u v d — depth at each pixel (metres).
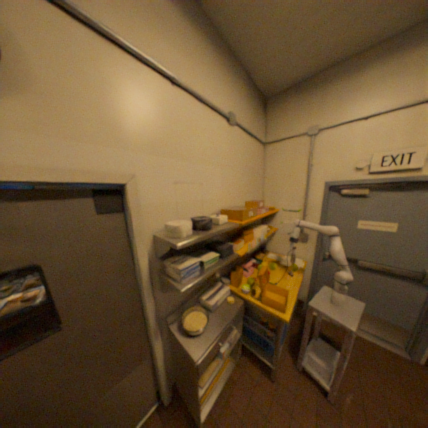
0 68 0.401
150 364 1.031
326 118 1.498
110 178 0.648
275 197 2.066
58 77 0.491
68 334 0.647
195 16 0.892
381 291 1.490
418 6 0.911
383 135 1.238
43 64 0.461
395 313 1.438
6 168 0.427
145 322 0.999
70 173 0.542
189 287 0.762
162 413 1.077
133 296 0.875
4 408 0.518
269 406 1.094
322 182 1.632
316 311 1.102
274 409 1.077
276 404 1.103
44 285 0.567
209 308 1.125
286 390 1.183
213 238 1.346
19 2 0.408
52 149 0.505
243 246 1.402
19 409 0.548
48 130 0.491
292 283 1.424
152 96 0.755
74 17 0.499
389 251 1.400
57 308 0.609
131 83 0.671
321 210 1.678
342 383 1.204
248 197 1.815
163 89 0.797
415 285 1.311
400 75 1.112
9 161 0.437
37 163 0.482
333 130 1.477
